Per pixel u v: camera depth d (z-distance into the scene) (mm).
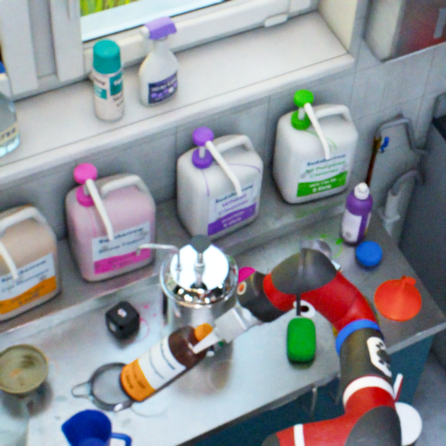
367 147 3380
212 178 2806
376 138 3316
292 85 2915
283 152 2979
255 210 3000
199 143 2729
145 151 2847
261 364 2847
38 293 2749
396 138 3430
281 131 2955
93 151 2694
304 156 2937
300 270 2221
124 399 2735
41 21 2580
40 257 2654
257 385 2812
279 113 3026
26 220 2653
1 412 2668
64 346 2793
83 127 2707
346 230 3067
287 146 2938
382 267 3077
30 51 2600
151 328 2859
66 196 2727
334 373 2868
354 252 3091
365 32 2945
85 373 2760
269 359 2859
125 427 2694
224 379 2807
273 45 2960
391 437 1931
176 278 2661
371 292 3024
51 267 2712
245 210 2964
